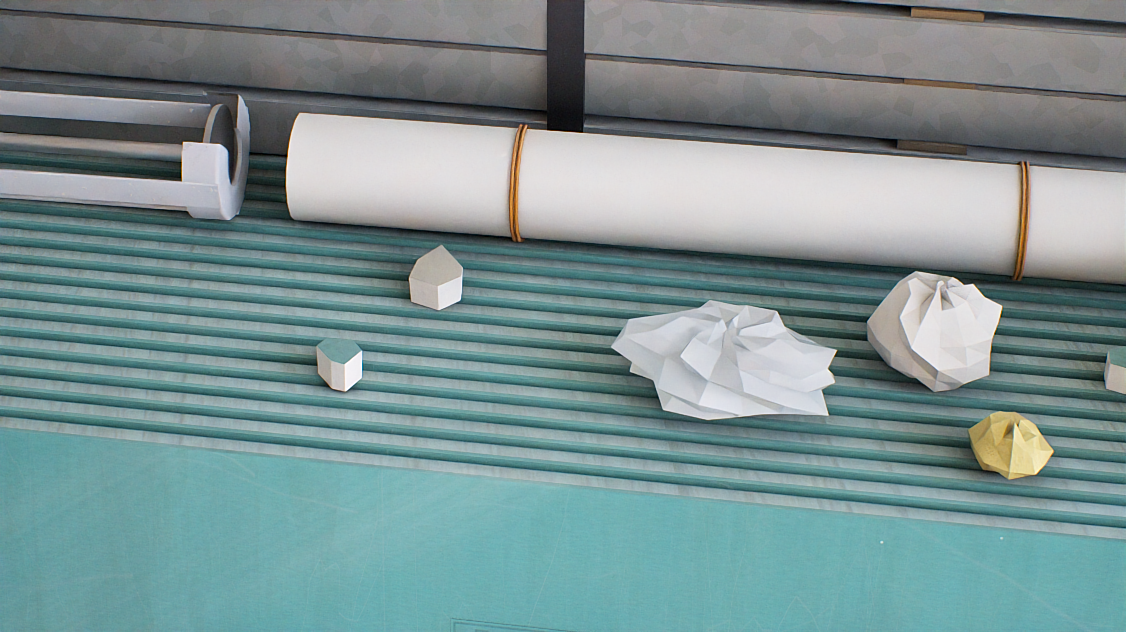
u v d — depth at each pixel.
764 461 0.864
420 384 0.902
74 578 0.904
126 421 0.883
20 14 1.019
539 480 0.855
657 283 0.961
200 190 0.963
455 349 0.920
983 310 0.891
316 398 0.895
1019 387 0.903
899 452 0.869
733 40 0.967
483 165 0.955
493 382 0.908
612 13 0.968
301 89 1.018
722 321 0.883
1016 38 0.946
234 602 0.898
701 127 1.004
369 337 0.927
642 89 0.992
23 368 0.909
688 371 0.875
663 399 0.881
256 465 0.867
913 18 0.951
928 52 0.956
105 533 0.892
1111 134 0.970
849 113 0.983
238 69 1.017
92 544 0.895
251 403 0.892
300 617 0.897
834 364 0.913
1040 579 0.839
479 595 0.879
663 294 0.951
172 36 1.012
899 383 0.904
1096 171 0.944
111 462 0.876
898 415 0.888
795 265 0.970
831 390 0.901
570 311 0.945
